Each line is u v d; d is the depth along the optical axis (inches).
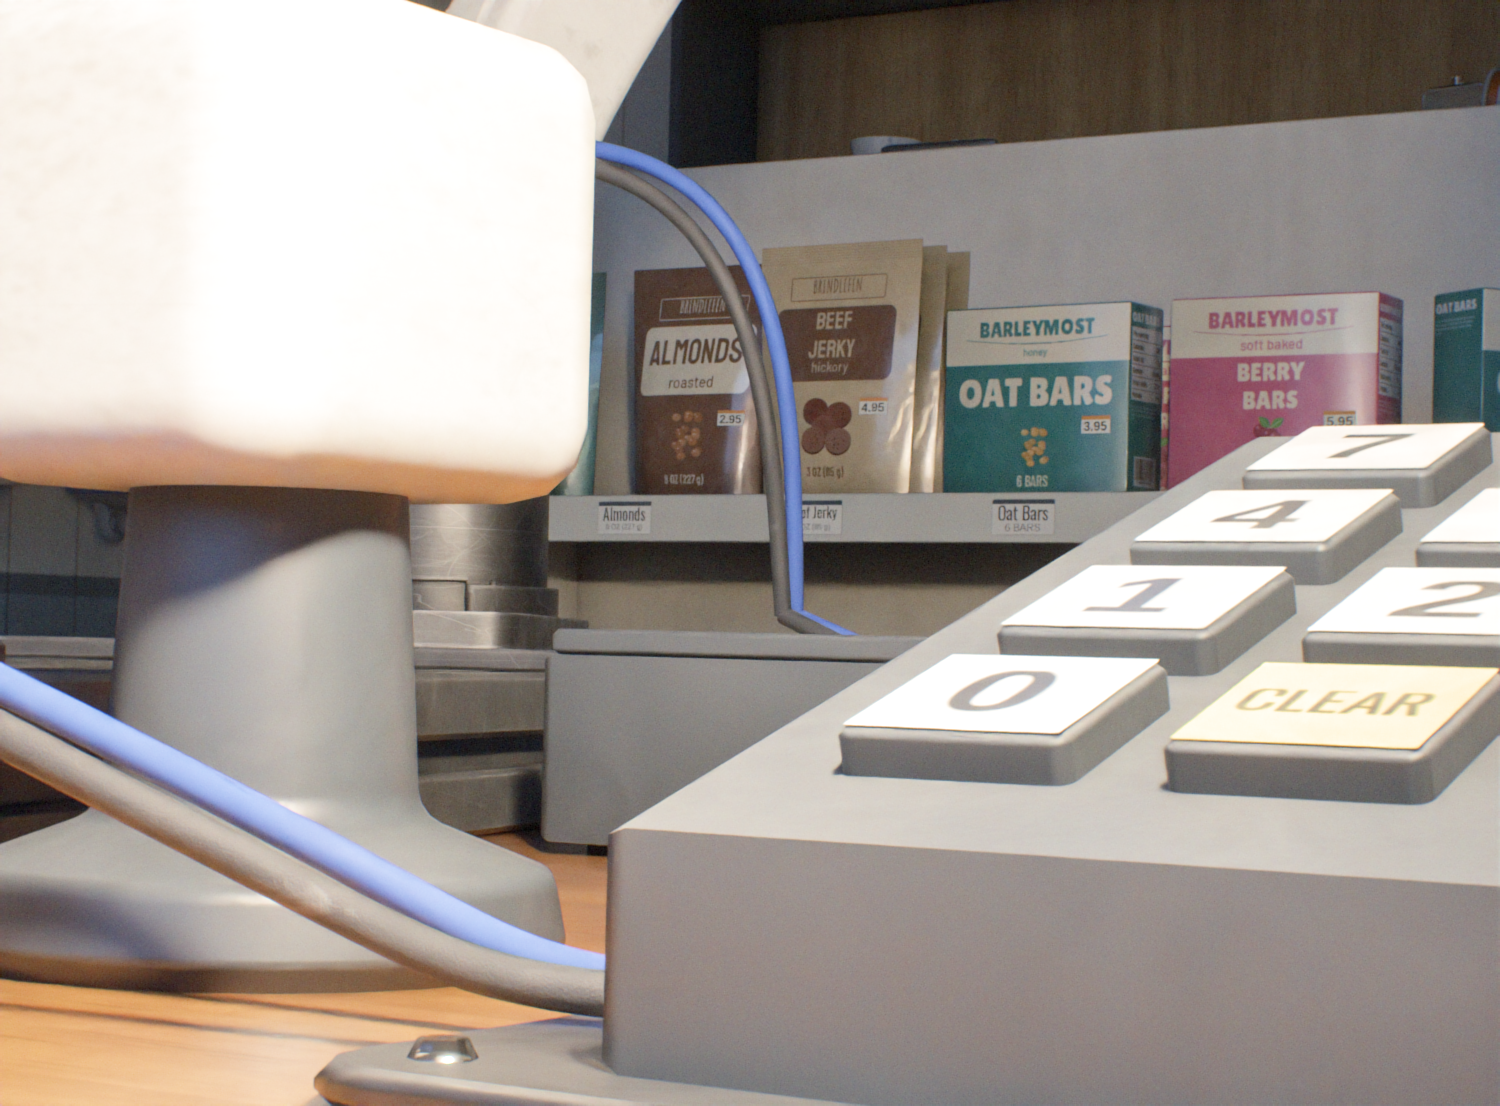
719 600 98.72
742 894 11.51
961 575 93.84
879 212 96.06
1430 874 10.10
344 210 15.98
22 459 16.61
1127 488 79.26
